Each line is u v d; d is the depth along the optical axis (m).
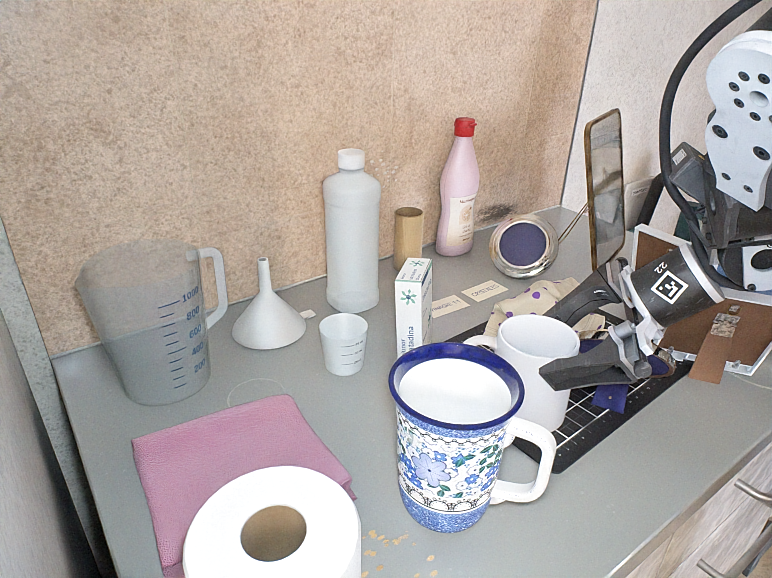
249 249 0.752
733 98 0.278
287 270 0.803
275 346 0.677
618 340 0.449
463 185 0.859
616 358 0.439
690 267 0.444
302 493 0.369
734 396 0.614
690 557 0.672
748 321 0.598
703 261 0.443
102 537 0.820
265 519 0.364
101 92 0.573
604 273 0.552
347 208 0.677
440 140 0.875
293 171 0.743
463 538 0.450
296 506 0.360
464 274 0.863
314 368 0.646
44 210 0.586
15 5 0.505
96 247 0.633
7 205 0.565
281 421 0.547
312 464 0.501
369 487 0.494
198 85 0.627
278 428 0.540
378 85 0.766
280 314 0.687
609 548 0.445
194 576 0.316
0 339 0.484
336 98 0.736
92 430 0.551
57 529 0.430
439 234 0.907
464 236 0.907
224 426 0.535
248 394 0.603
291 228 0.778
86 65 0.556
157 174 0.640
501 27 0.855
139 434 0.547
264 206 0.739
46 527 0.365
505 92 0.917
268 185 0.729
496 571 0.426
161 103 0.611
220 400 0.594
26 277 0.603
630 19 1.052
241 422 0.542
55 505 0.480
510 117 0.948
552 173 1.082
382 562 0.431
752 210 0.358
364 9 0.708
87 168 0.594
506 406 0.423
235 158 0.687
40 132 0.556
